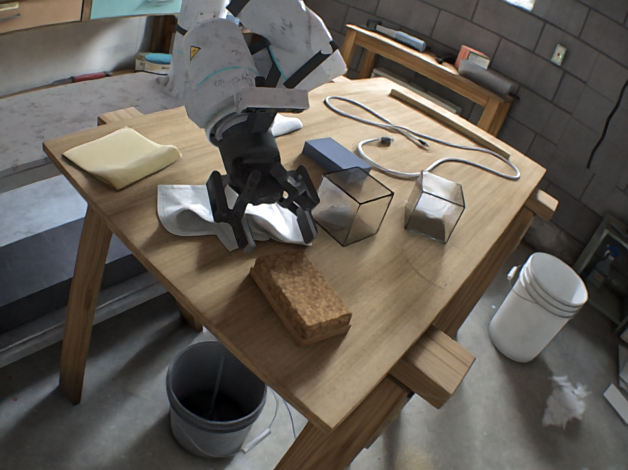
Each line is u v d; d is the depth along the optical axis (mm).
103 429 1026
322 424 413
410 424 1301
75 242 1189
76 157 638
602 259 2168
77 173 614
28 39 1845
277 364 453
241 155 548
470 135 1220
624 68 1737
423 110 1287
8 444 878
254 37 3160
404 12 2436
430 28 2377
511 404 1449
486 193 938
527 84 2141
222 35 597
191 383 1154
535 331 1527
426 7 2336
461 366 537
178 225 572
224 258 559
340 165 783
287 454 650
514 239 1114
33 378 1061
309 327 467
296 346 479
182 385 1123
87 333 947
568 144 2105
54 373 1101
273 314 507
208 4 978
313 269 539
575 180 2145
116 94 1056
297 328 476
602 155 1990
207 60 582
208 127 570
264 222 597
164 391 1182
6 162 721
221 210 513
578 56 1888
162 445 1048
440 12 2296
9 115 856
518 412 1423
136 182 635
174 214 574
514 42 2098
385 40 2264
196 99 551
